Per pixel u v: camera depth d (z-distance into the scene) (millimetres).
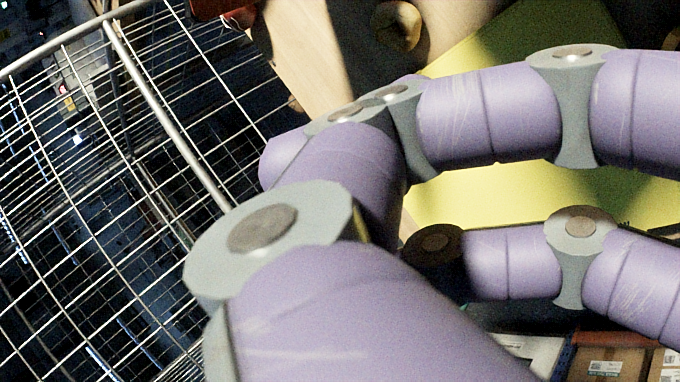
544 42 194
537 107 55
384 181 50
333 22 332
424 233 98
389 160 56
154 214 1967
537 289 74
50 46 380
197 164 472
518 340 1497
